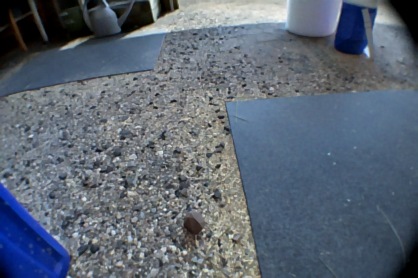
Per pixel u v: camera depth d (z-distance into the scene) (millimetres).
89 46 1416
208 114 681
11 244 241
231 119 644
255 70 862
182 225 420
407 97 648
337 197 421
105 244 403
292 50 995
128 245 399
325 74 801
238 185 476
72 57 1287
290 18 1133
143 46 1244
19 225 264
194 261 368
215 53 1045
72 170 558
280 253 358
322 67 846
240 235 393
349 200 412
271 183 465
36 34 2206
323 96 687
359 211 392
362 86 722
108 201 475
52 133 696
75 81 1000
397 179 429
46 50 1554
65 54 1366
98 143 630
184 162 541
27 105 870
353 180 445
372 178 442
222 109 694
